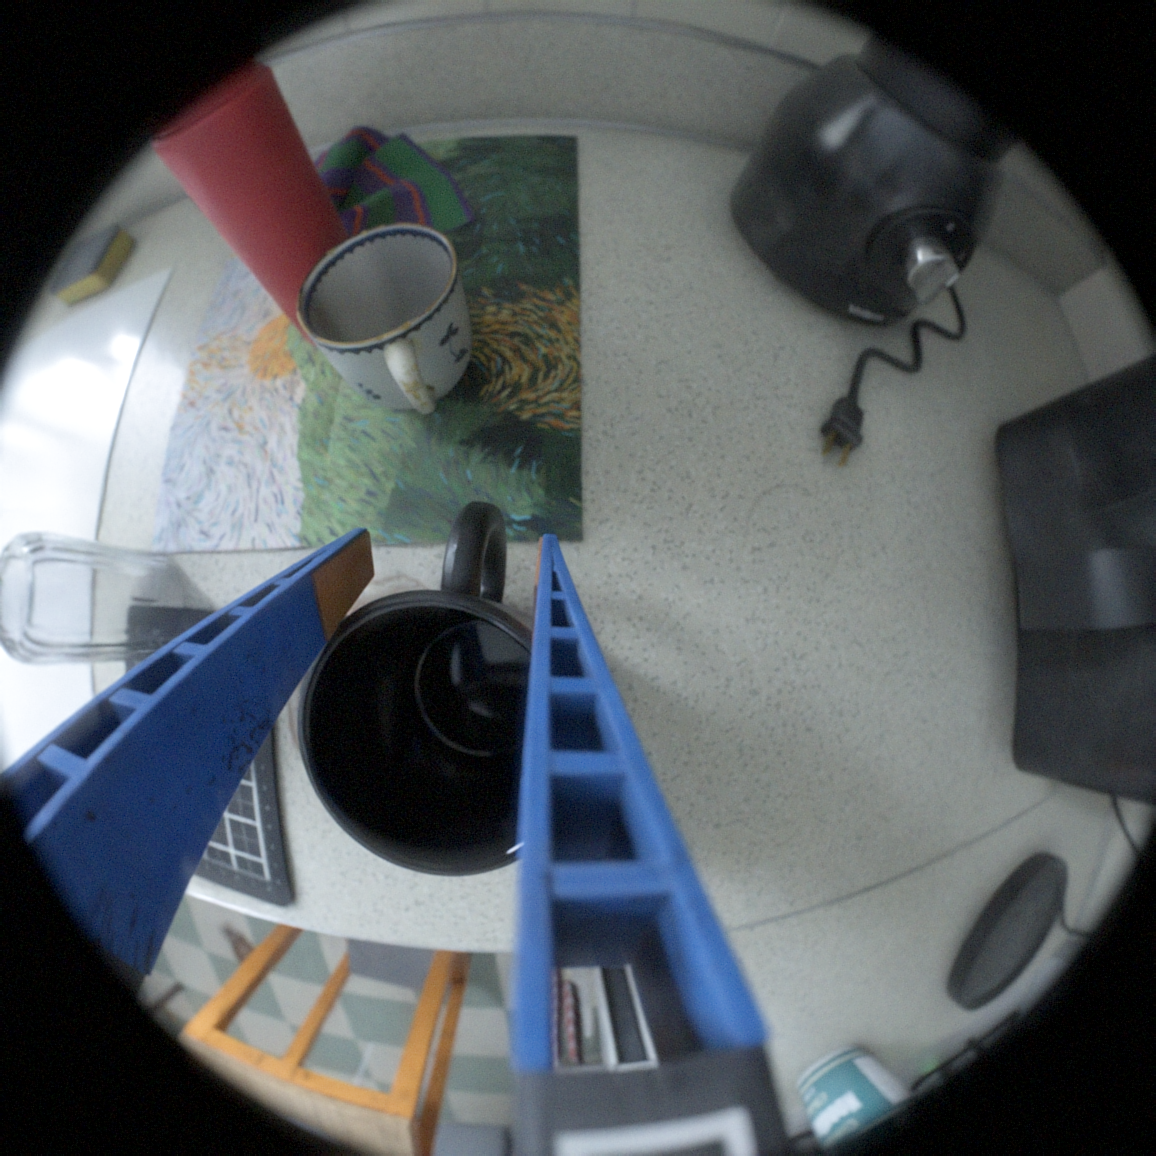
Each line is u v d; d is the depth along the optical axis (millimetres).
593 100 223
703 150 255
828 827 211
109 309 194
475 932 189
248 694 65
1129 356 226
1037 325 288
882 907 209
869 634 224
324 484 202
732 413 228
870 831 213
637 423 222
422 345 148
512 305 222
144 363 198
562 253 228
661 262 235
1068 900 228
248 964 422
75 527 180
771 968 199
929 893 213
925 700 224
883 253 169
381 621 112
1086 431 143
